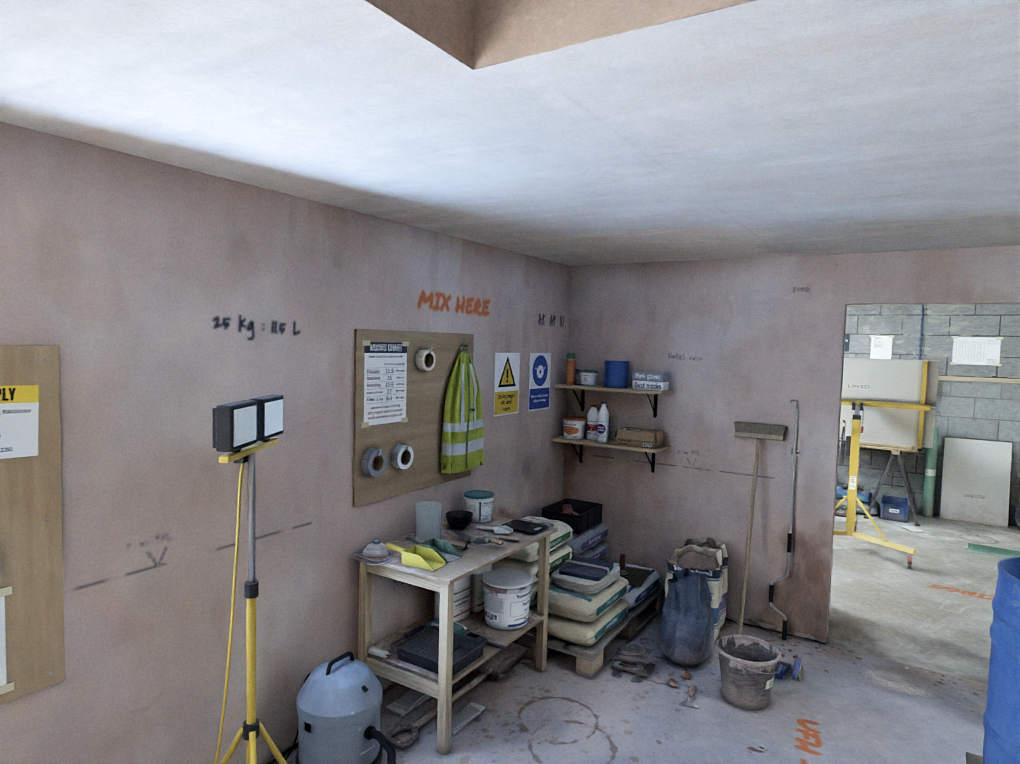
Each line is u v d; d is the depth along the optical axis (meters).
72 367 2.013
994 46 1.226
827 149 1.881
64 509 2.015
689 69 1.365
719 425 4.294
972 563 5.632
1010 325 6.867
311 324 2.798
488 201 2.697
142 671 2.252
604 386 4.528
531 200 2.657
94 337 2.062
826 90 1.456
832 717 3.206
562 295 4.751
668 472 4.491
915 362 5.527
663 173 2.190
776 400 4.099
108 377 2.104
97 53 1.362
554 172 2.214
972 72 1.342
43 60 1.404
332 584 2.984
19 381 1.880
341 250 2.920
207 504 2.428
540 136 1.833
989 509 6.918
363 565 3.052
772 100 1.523
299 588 2.821
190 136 1.917
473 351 3.803
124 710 2.206
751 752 2.910
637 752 2.891
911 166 2.029
